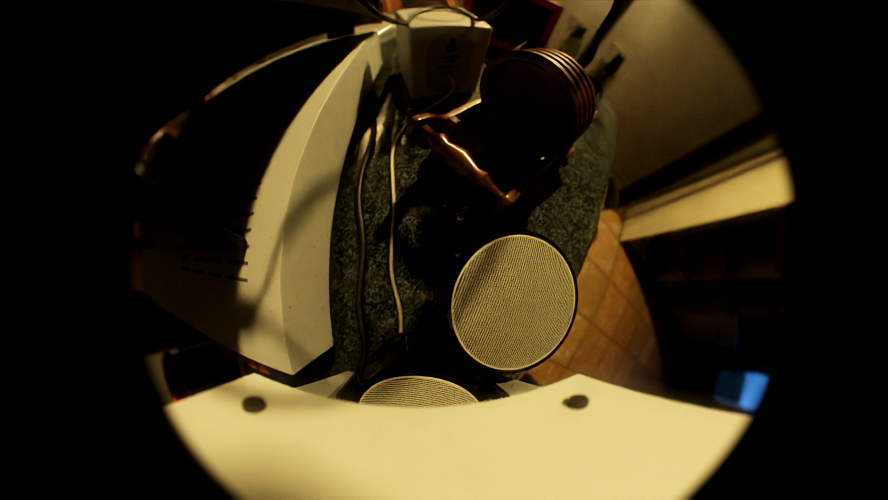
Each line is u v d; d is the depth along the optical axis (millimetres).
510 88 90
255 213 65
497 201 97
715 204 343
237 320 54
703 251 613
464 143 118
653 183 710
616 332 988
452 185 154
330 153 106
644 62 301
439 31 82
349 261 133
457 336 77
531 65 66
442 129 115
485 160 117
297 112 75
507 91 93
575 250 165
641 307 1064
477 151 115
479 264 82
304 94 77
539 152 117
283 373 104
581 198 175
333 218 135
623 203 999
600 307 982
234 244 51
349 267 132
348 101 110
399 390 68
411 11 78
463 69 131
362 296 128
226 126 60
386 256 138
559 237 163
